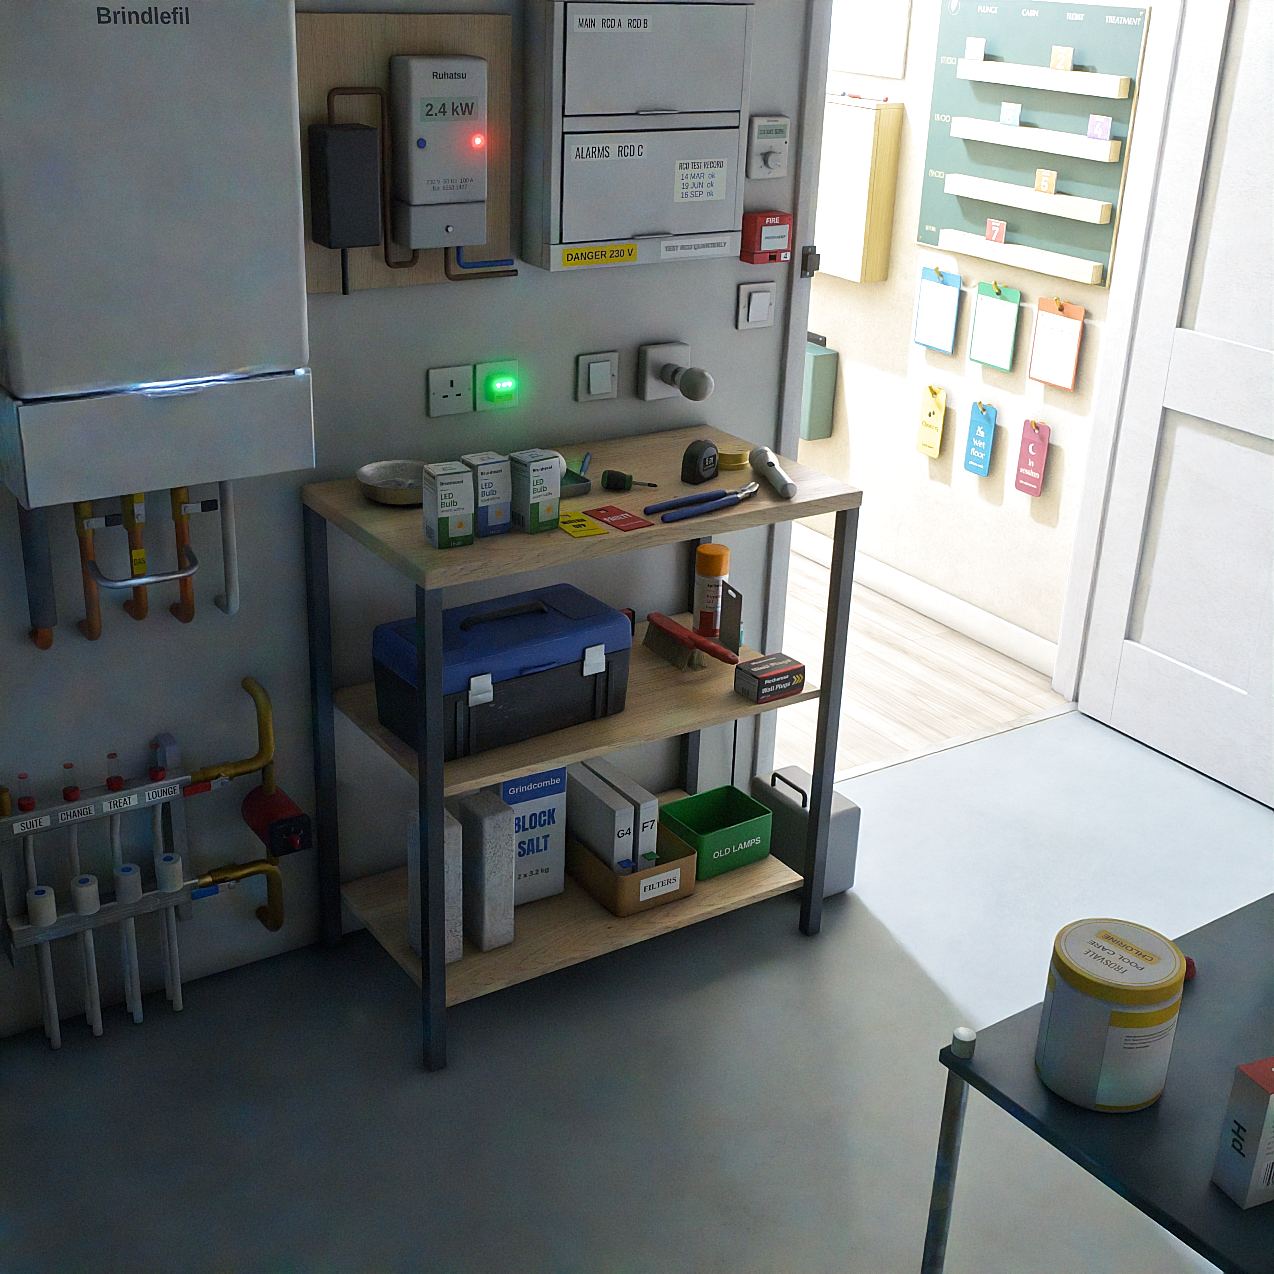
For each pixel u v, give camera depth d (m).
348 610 2.904
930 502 4.655
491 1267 2.379
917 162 4.446
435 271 2.752
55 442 2.224
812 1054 2.861
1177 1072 1.565
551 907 3.041
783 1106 2.730
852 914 3.276
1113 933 1.534
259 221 2.274
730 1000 2.996
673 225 2.881
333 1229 2.436
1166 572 3.878
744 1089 2.767
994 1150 2.650
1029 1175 2.599
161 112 2.151
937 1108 2.740
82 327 2.191
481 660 2.658
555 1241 2.431
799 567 5.069
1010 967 3.127
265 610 2.813
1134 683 4.005
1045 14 3.982
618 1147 2.623
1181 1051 1.595
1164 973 1.477
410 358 2.800
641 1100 2.731
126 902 2.737
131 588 2.666
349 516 2.631
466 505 2.499
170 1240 2.404
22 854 2.721
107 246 2.172
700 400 2.998
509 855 2.852
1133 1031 1.469
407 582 2.951
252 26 2.177
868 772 3.833
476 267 2.759
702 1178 2.565
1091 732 4.078
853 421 4.865
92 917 2.732
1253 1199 1.397
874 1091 2.775
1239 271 3.560
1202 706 3.846
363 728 2.817
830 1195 2.541
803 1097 2.754
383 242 2.683
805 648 4.493
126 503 2.538
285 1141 2.607
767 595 3.441
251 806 2.848
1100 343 4.042
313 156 2.546
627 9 2.686
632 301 3.009
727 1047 2.870
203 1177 2.526
